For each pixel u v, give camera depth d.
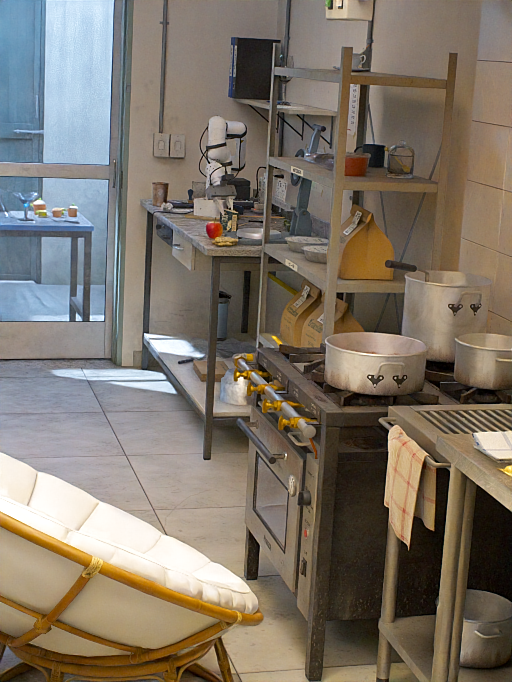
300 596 3.715
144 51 6.702
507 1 4.202
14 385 6.541
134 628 2.844
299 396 3.724
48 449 5.567
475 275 4.169
